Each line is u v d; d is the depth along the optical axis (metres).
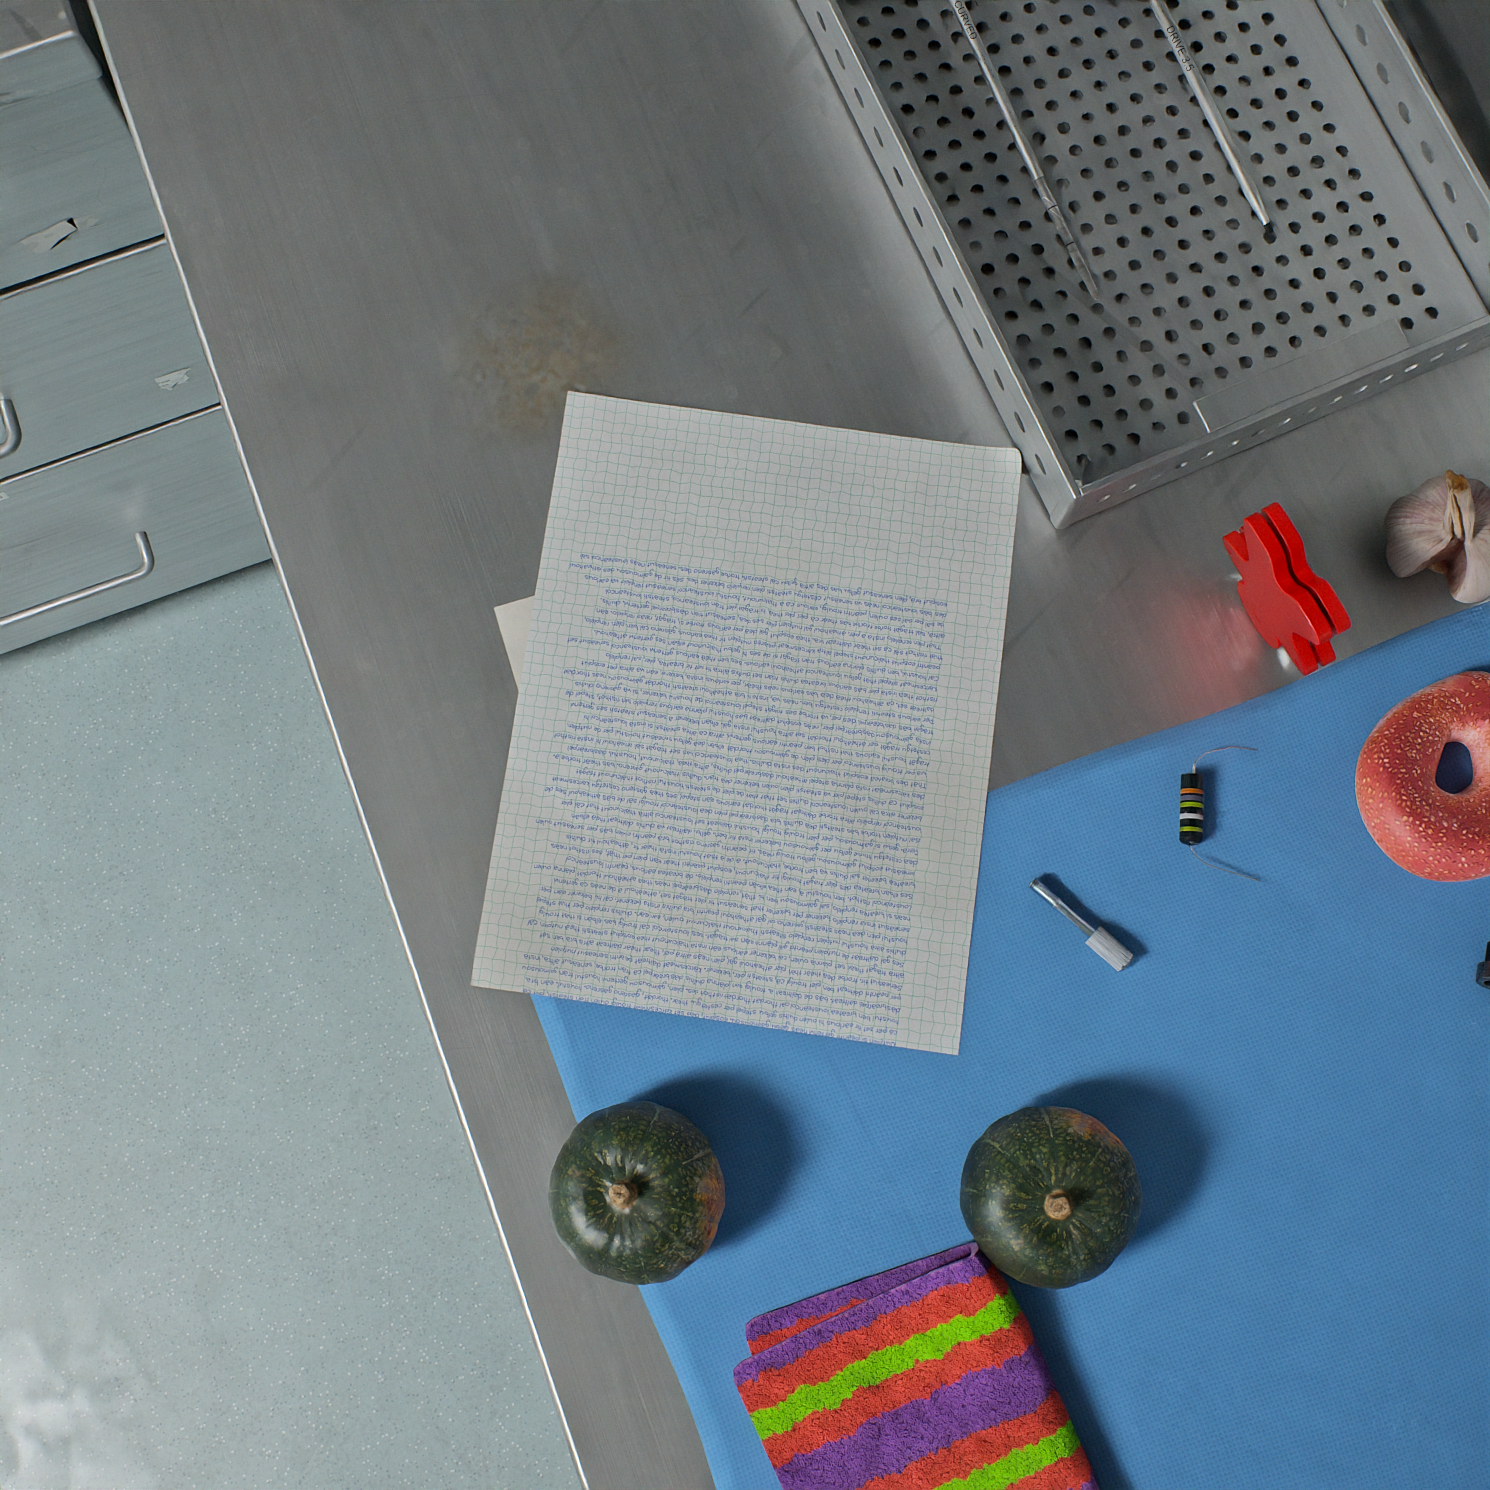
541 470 0.836
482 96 0.876
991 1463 0.731
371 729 0.812
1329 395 0.801
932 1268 0.757
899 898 0.793
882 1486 0.736
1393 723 0.787
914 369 0.845
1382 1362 0.752
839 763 0.805
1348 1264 0.760
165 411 1.325
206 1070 1.689
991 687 0.812
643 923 0.791
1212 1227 0.764
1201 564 0.824
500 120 0.873
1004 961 0.787
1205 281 0.848
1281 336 0.842
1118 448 0.832
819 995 0.785
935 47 0.879
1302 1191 0.766
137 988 1.705
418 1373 1.631
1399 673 0.812
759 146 0.869
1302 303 0.850
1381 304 0.845
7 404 1.226
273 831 1.735
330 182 0.868
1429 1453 0.744
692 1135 0.737
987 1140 0.741
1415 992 0.782
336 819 1.737
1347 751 0.805
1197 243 0.852
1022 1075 0.777
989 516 0.829
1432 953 0.786
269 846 1.732
